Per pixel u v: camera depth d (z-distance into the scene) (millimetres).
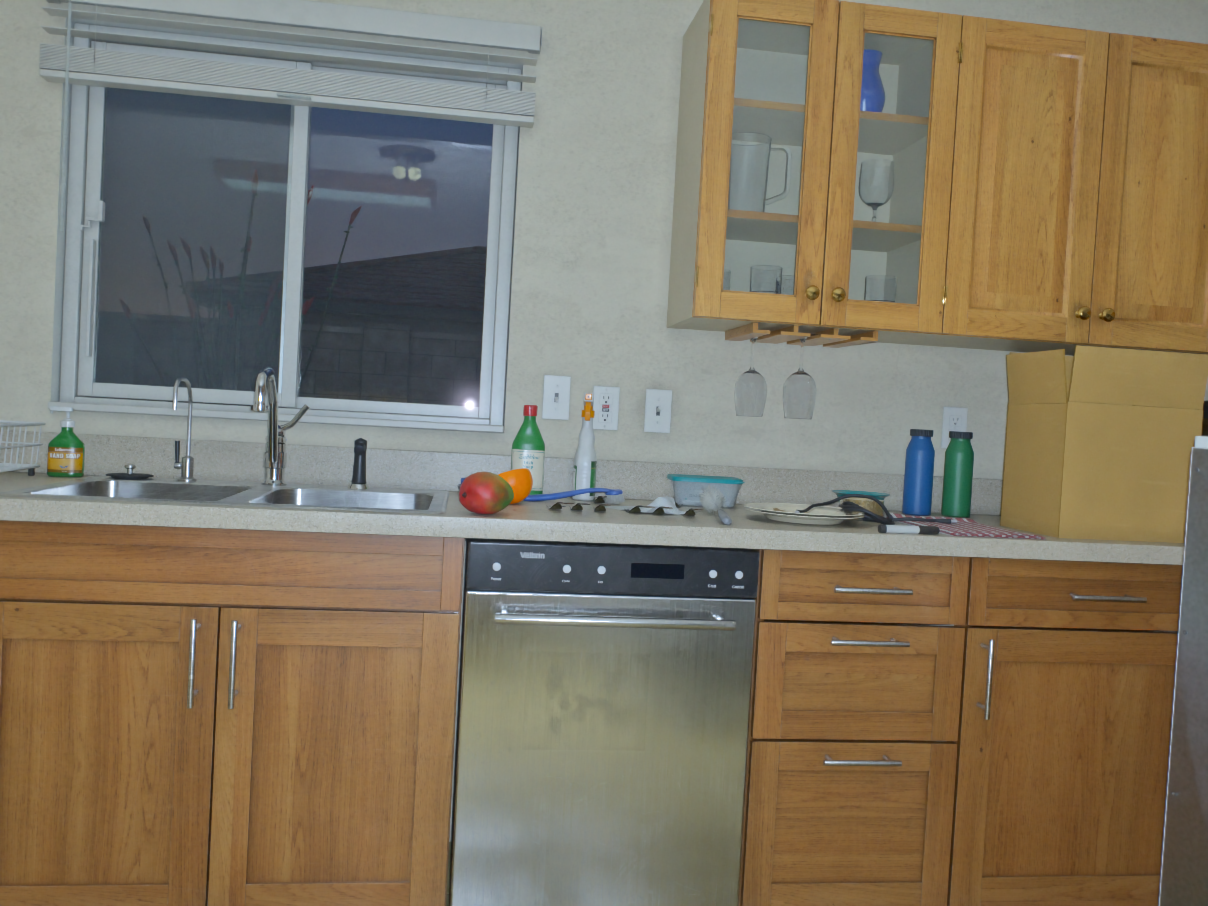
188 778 1955
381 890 2014
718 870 2103
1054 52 2450
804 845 2142
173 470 2493
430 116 2541
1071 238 2473
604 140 2630
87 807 1938
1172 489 2272
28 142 2438
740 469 2692
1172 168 2504
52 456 2372
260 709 1976
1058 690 2210
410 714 2017
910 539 2110
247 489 2378
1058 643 2197
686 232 2478
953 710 2169
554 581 2029
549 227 2618
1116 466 2251
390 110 2508
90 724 1934
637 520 2108
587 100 2620
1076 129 2468
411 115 2541
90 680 1931
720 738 2093
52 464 2372
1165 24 2836
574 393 2643
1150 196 2498
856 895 2154
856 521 2372
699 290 2349
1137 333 2506
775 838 2133
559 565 2029
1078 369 2220
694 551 2067
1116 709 2231
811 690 2132
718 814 2099
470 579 2006
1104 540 2240
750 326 2434
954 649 2164
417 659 2015
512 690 2030
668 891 2090
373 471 2560
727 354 2696
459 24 2495
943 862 2179
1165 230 2507
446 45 2565
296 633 1973
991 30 2424
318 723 1993
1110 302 2492
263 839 1986
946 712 2167
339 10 2454
